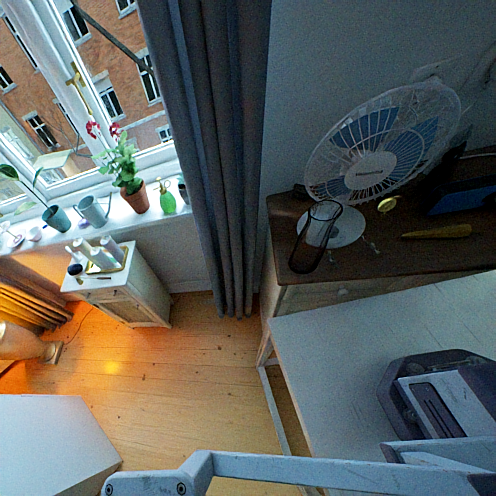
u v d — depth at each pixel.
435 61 0.465
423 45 0.447
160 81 0.404
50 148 1.041
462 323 0.434
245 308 1.381
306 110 0.563
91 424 1.427
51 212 1.124
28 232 1.256
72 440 1.179
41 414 1.184
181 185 0.898
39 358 1.907
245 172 0.576
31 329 1.987
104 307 1.304
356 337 0.487
